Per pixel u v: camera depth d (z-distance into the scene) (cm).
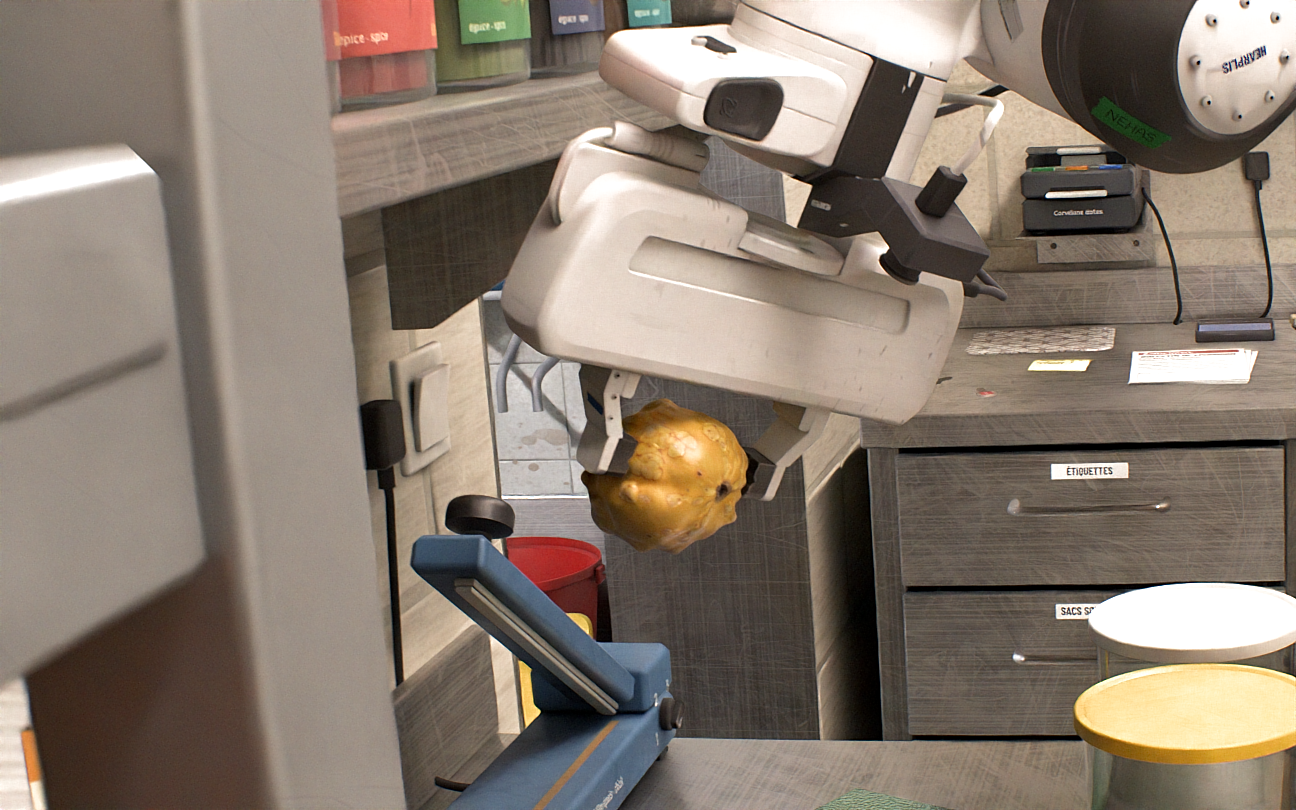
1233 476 234.2
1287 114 76.7
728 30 81.0
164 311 17.8
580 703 132.9
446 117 73.8
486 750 141.8
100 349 16.7
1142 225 274.7
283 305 19.6
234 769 19.3
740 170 245.3
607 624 324.9
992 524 243.2
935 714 249.7
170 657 19.2
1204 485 235.3
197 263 18.4
